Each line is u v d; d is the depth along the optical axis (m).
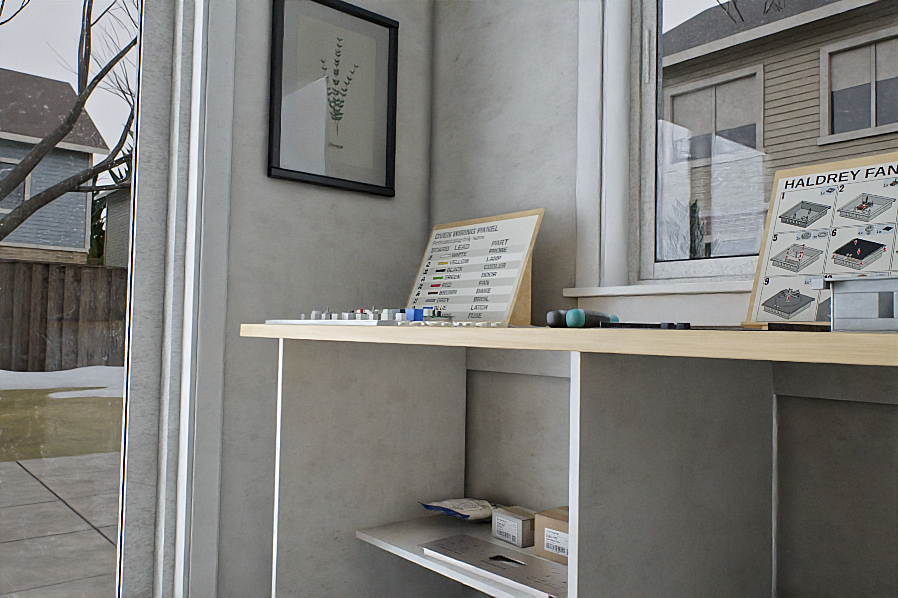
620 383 1.100
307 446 1.785
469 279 1.889
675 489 1.196
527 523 1.756
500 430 2.041
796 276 1.225
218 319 1.847
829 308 1.160
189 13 1.893
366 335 1.377
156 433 1.881
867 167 1.217
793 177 1.313
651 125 1.823
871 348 0.699
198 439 1.811
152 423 1.875
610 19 1.816
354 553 1.870
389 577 1.942
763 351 0.781
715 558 1.276
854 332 0.714
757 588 1.377
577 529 1.028
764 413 1.408
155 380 1.882
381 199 2.211
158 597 1.836
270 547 1.948
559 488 1.865
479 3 2.188
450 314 1.883
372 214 2.188
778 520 1.429
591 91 1.821
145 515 1.859
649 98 1.831
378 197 2.204
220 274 1.852
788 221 1.281
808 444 1.391
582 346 0.973
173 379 1.849
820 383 1.360
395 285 2.241
